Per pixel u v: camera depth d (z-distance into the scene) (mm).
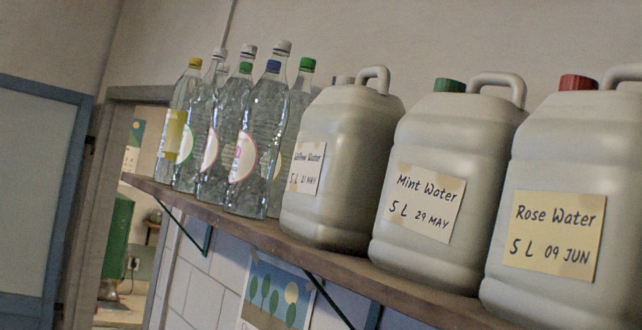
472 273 624
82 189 2613
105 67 2701
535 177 533
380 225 732
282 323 1144
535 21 798
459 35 916
